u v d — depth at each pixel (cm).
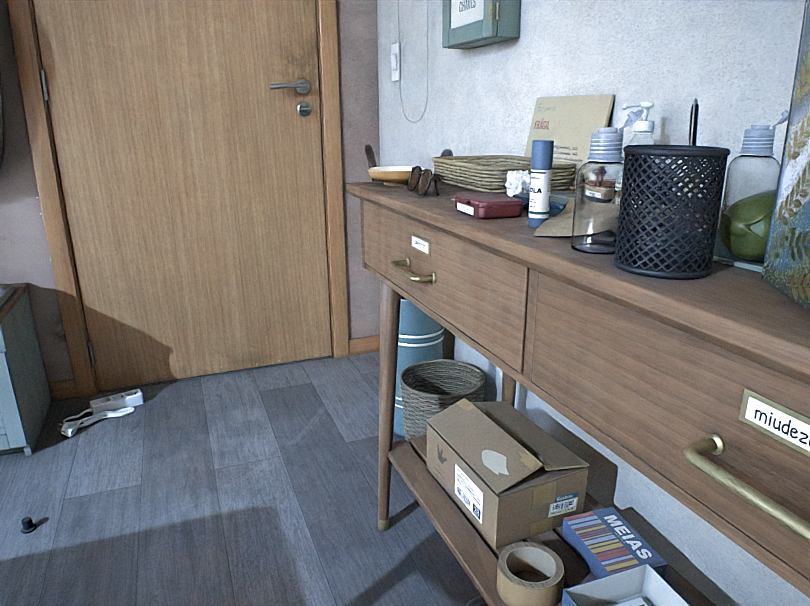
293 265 216.6
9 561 123.8
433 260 83.8
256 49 190.6
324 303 225.5
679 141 88.6
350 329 232.7
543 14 115.7
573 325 55.0
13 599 113.5
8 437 159.2
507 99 132.1
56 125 175.2
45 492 148.0
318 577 120.9
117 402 190.3
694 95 84.8
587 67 105.8
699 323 38.5
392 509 142.4
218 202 200.1
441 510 107.6
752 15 74.3
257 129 198.0
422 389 163.4
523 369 64.8
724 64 79.4
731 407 39.3
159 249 197.2
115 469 158.5
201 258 203.3
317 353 230.5
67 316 190.5
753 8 74.1
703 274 45.4
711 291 42.4
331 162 209.2
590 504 108.7
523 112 126.8
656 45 90.2
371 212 107.5
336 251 219.5
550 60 115.6
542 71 118.6
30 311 183.8
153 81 181.9
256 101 195.3
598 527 97.3
